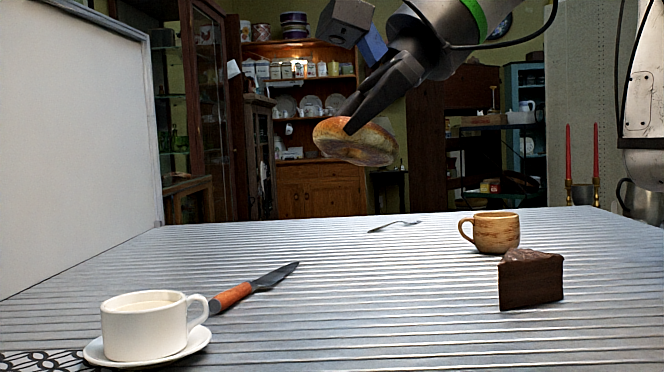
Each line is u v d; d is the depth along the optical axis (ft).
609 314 2.396
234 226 5.288
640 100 2.933
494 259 3.498
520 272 2.517
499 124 11.964
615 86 3.066
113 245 4.571
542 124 12.065
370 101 1.919
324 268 3.473
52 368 2.115
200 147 9.285
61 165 3.833
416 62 1.970
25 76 3.465
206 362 2.118
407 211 18.803
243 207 13.308
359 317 2.537
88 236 4.161
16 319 2.776
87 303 2.989
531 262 2.530
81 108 4.152
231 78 13.382
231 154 11.408
